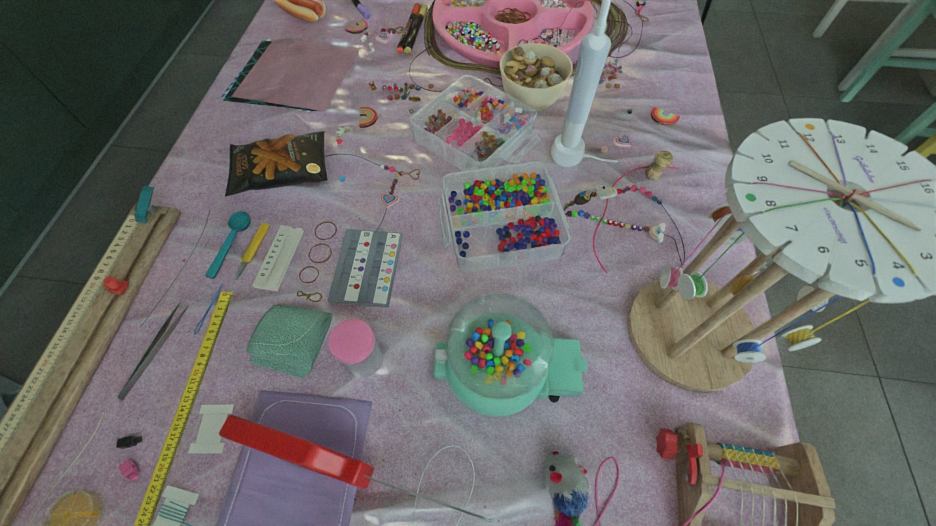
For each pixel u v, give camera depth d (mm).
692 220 586
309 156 613
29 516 425
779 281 1382
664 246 566
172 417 470
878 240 273
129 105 1799
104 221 1543
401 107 705
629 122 680
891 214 279
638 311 507
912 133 1455
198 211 607
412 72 748
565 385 454
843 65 1896
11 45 1304
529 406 469
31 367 1283
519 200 573
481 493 429
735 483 380
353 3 843
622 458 442
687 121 679
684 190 611
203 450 451
